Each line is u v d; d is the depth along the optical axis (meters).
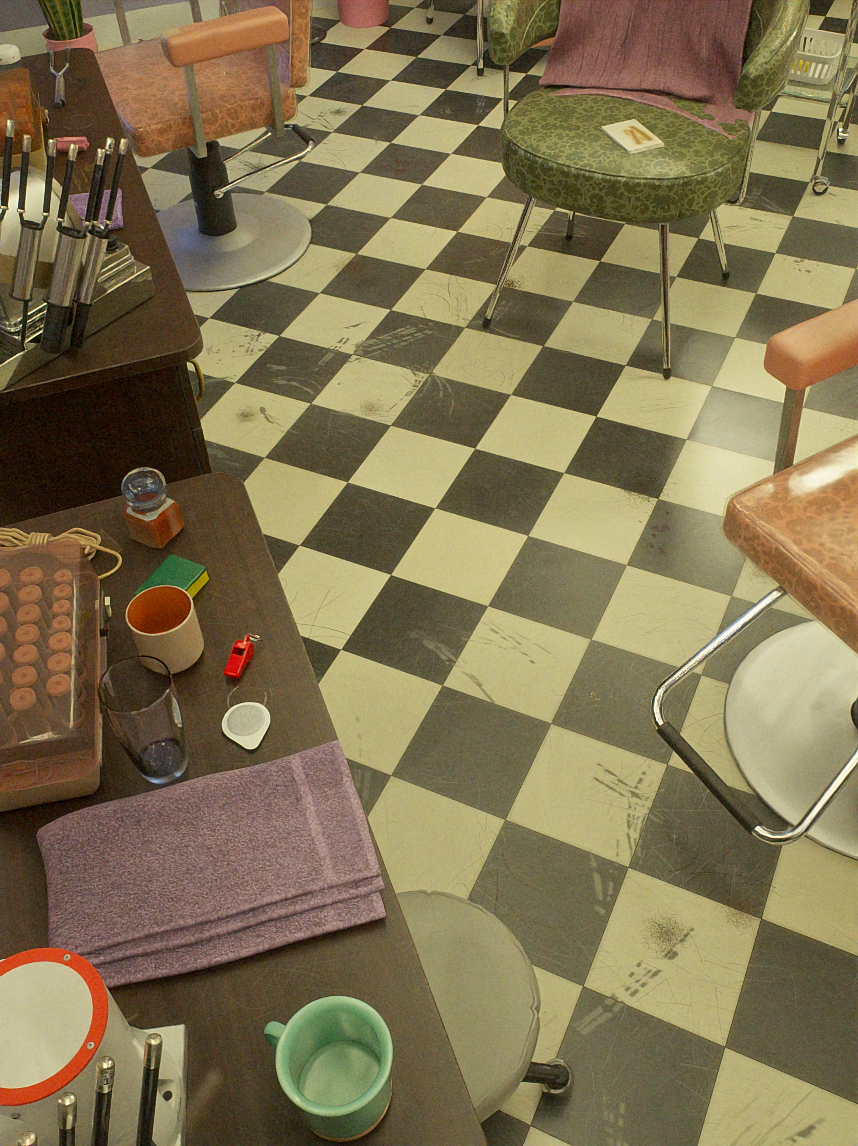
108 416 1.889
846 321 1.772
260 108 2.988
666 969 1.834
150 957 1.082
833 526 1.758
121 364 1.790
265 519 2.616
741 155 2.658
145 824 1.164
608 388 2.909
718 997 1.799
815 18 4.541
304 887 1.111
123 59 3.150
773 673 2.215
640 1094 1.701
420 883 1.958
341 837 1.148
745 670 2.231
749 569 2.445
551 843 2.002
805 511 1.788
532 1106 1.695
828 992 1.797
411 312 3.187
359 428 2.835
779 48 2.435
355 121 4.052
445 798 2.075
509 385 2.934
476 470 2.706
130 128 2.886
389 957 1.088
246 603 1.419
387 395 2.925
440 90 4.206
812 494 1.812
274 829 1.160
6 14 4.454
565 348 3.038
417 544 2.539
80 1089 0.812
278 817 1.170
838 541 1.736
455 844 2.008
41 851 1.145
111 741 1.279
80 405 1.856
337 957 1.090
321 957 1.091
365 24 4.644
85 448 1.917
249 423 2.867
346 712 2.220
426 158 3.833
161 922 1.092
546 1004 1.802
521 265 3.337
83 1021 0.823
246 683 1.330
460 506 2.620
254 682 1.330
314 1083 1.000
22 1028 0.822
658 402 2.860
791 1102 1.685
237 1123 0.988
